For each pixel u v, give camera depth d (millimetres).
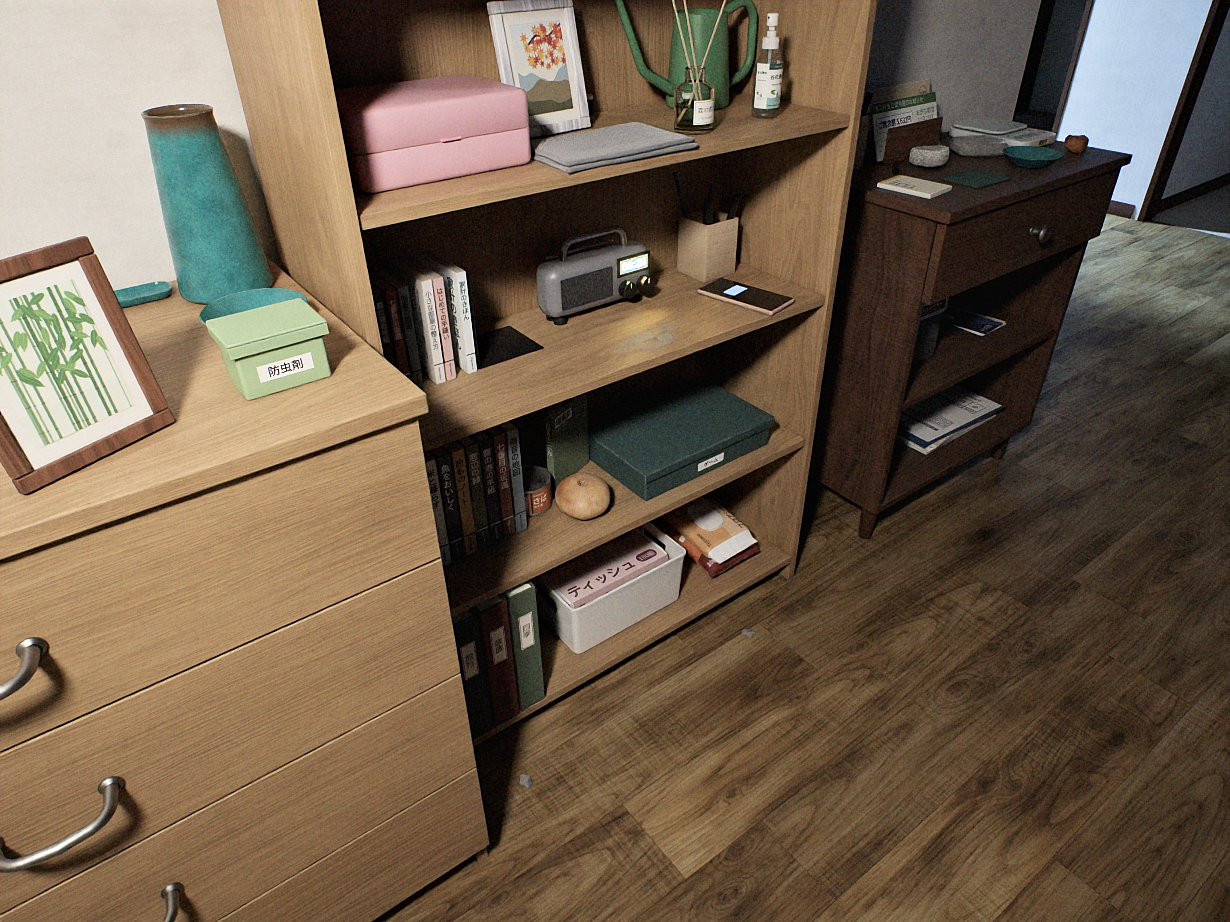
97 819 723
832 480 1810
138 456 683
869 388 1636
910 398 1633
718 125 1170
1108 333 2697
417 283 1063
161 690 745
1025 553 1788
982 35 1776
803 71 1259
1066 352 2586
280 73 826
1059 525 1867
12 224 901
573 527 1321
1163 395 2353
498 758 1371
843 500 1955
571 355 1203
